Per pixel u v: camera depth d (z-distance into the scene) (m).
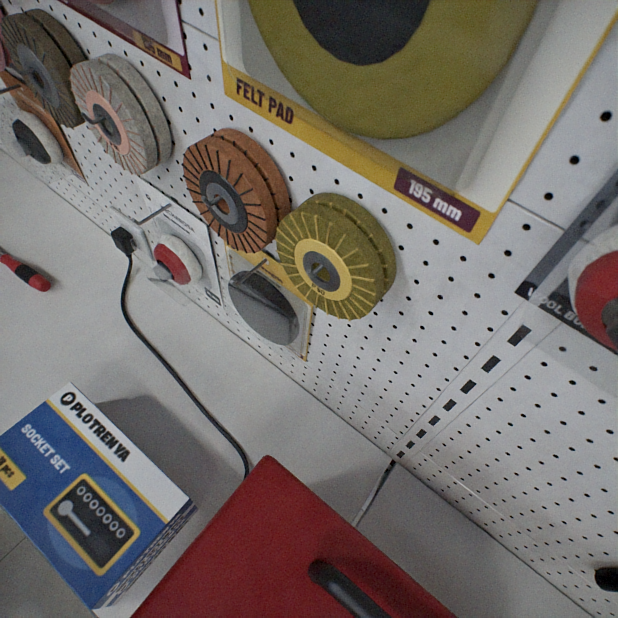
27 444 0.504
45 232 0.799
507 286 0.303
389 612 0.345
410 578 0.362
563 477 0.407
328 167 0.338
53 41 0.440
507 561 0.583
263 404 0.665
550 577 0.567
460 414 0.450
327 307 0.398
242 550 0.356
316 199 0.343
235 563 0.350
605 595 0.505
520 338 0.325
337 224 0.317
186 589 0.336
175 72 0.382
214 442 0.622
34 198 0.844
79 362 0.663
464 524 0.603
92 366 0.663
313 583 0.349
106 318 0.713
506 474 0.469
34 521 0.461
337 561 0.361
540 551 0.537
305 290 0.404
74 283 0.744
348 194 0.344
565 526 0.461
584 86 0.200
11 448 0.499
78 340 0.684
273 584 0.345
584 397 0.325
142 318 0.723
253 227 0.389
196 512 0.567
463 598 0.551
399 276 0.369
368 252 0.322
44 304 0.713
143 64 0.404
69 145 0.655
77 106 0.467
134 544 0.461
